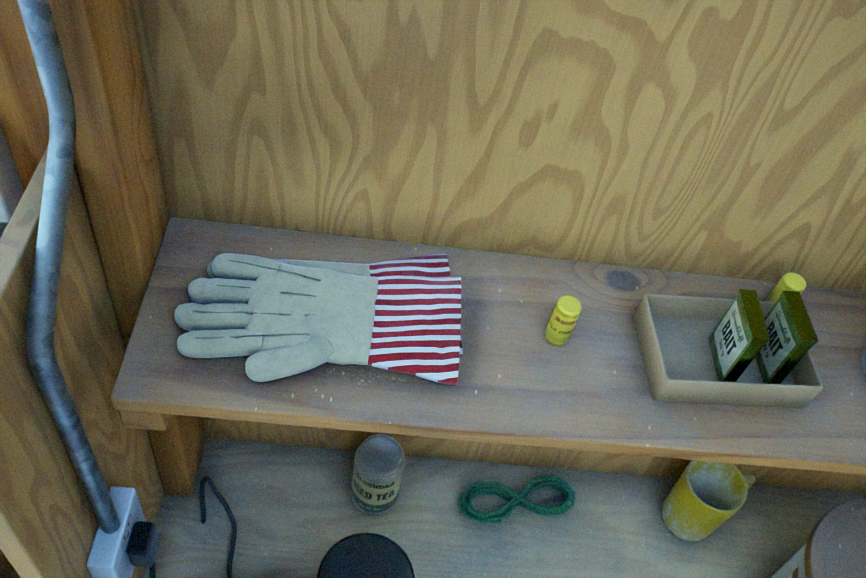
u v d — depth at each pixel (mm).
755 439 717
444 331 716
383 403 689
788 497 1192
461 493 1106
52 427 642
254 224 802
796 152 716
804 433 728
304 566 1031
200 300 713
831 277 843
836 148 712
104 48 564
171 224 787
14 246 555
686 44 636
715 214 777
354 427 684
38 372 571
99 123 596
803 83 661
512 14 620
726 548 1126
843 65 647
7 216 893
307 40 641
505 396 711
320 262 778
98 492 719
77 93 576
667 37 632
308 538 1055
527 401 710
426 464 1147
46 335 559
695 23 622
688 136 705
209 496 1074
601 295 803
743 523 1154
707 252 818
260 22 630
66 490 689
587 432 698
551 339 750
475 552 1073
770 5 609
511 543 1088
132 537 807
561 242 811
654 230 795
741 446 710
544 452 1140
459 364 726
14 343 555
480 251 820
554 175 743
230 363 694
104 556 769
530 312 777
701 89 668
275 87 676
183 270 753
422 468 1143
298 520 1069
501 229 799
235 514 1063
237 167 745
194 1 617
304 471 1115
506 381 721
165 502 1061
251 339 682
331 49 647
